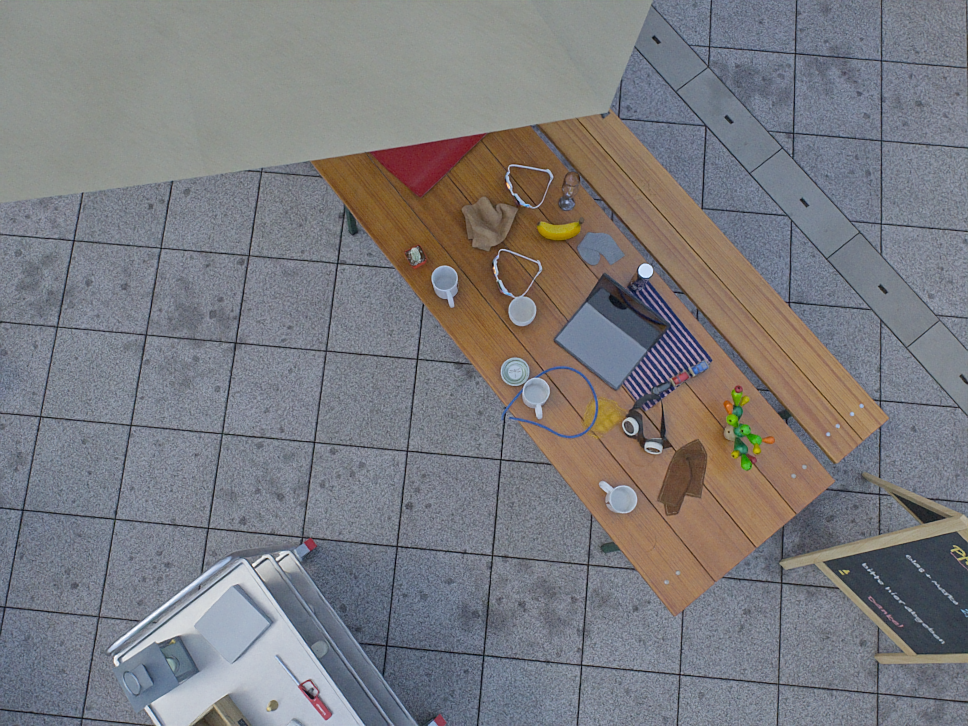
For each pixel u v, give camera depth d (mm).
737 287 3155
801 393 3079
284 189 3750
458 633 3392
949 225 3687
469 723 3328
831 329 3606
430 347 3610
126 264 3694
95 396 3586
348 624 3402
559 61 1496
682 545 2695
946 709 3318
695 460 2741
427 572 3437
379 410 3562
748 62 3841
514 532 3463
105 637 3403
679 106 3804
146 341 3630
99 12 1471
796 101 3802
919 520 3198
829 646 3367
